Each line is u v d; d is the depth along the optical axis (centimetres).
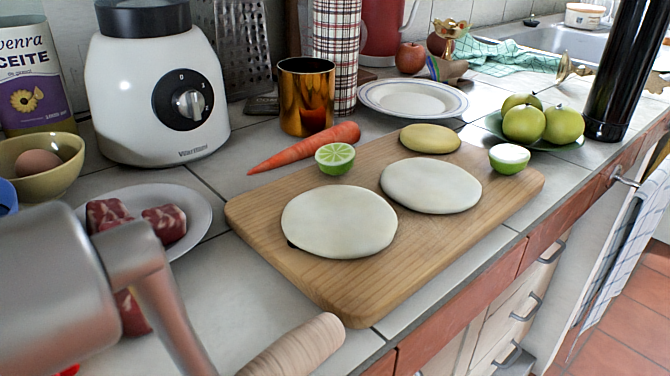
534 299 108.4
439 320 33.8
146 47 44.8
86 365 28.4
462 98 70.5
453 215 42.2
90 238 14.8
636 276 166.9
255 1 66.6
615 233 58.9
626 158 61.8
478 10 126.7
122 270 14.5
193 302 33.6
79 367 27.4
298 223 38.7
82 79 63.1
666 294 158.7
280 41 84.2
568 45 133.7
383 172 47.5
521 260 43.9
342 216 39.7
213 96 49.8
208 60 49.9
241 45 67.7
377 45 87.2
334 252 35.8
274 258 36.5
